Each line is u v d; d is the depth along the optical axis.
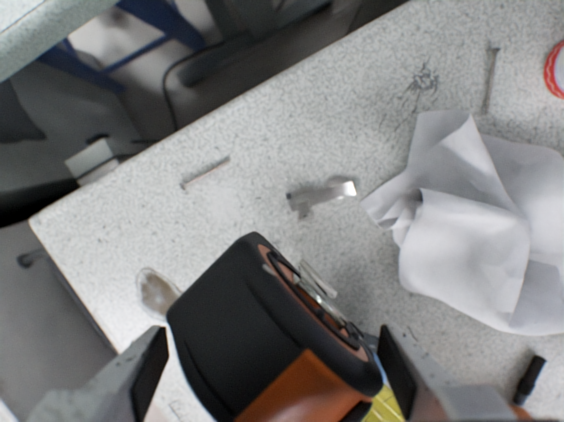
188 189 0.285
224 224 0.291
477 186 0.232
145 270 0.306
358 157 0.271
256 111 0.266
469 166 0.227
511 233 0.205
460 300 0.222
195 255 0.299
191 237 0.295
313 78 0.258
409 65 0.252
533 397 0.317
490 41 0.245
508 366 0.310
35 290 0.485
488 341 0.305
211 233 0.293
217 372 0.093
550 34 0.241
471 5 0.240
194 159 0.278
